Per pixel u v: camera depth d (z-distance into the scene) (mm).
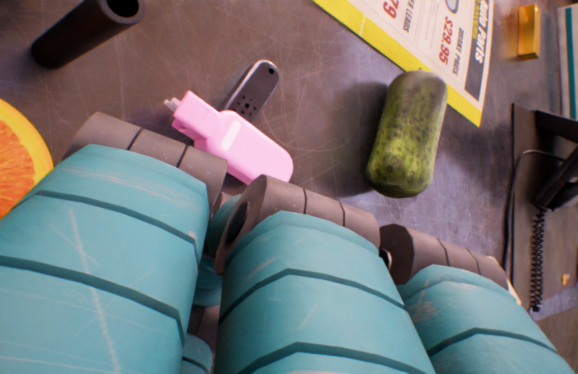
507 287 106
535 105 758
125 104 248
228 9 299
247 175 272
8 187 169
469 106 559
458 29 532
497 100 633
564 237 871
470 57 556
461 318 82
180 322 52
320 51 365
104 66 240
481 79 580
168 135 267
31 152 175
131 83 251
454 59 526
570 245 905
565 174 661
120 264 51
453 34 523
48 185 61
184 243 62
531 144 728
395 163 367
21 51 211
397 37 441
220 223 122
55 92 222
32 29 214
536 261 717
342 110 385
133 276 51
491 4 611
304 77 351
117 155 75
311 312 61
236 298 72
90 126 82
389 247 109
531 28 694
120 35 247
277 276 69
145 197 66
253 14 315
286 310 61
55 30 188
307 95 353
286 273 69
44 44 200
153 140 87
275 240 78
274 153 285
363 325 62
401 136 377
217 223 126
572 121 705
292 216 86
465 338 79
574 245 930
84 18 168
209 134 252
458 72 534
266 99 308
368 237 96
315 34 361
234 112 265
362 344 58
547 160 791
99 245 52
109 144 82
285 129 336
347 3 386
